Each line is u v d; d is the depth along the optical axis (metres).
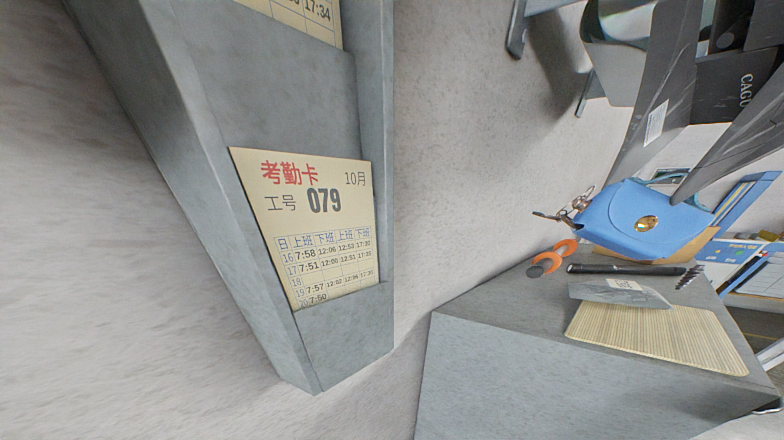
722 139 0.160
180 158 0.102
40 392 0.127
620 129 0.814
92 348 0.133
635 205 0.198
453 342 0.438
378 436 0.551
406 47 0.177
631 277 0.588
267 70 0.105
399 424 0.624
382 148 0.148
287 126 0.120
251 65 0.101
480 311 0.417
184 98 0.082
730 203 2.023
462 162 0.288
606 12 0.231
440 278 0.393
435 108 0.222
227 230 0.119
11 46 0.082
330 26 0.116
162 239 0.132
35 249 0.105
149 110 0.094
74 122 0.097
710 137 1.916
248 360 0.208
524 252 0.690
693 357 0.299
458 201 0.322
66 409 0.138
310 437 0.342
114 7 0.073
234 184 0.103
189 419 0.195
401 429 0.660
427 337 0.475
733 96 0.176
